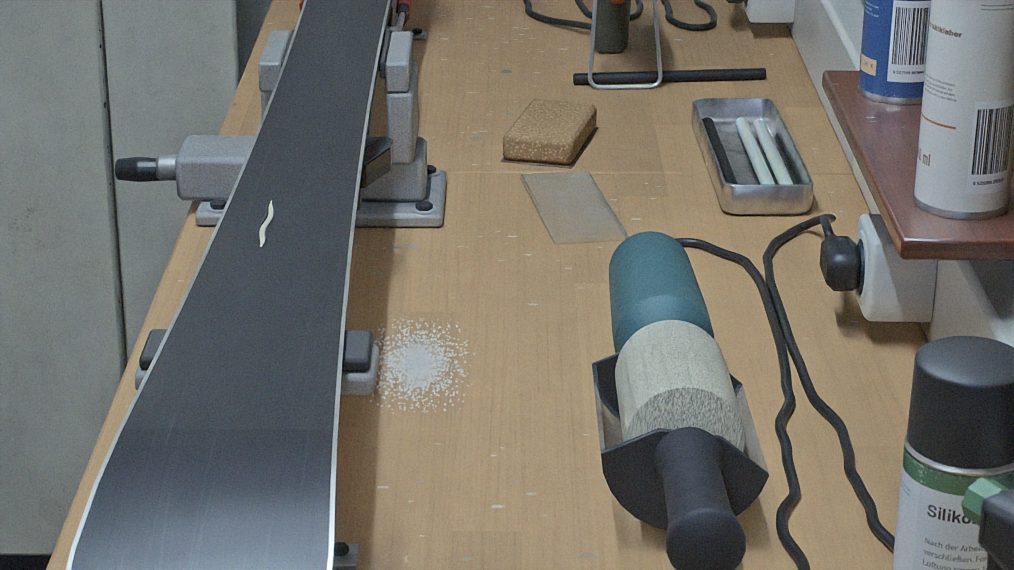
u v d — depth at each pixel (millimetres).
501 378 1404
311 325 1133
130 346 2635
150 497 960
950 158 1244
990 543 727
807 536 1210
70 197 2556
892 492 1260
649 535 1210
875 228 1441
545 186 1749
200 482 969
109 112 2533
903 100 1460
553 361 1430
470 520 1225
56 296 2609
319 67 1581
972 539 974
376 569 1173
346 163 1381
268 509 953
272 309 1153
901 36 1442
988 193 1250
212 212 1655
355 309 1509
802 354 1443
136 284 2602
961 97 1227
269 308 1154
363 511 1234
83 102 2508
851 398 1379
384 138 1552
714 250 1607
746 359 1435
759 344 1458
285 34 1685
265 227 1269
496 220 1676
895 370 1420
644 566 1178
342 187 1338
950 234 1233
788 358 1437
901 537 998
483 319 1494
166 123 2519
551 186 1749
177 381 1065
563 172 1784
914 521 985
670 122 1908
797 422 1346
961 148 1239
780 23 2216
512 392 1384
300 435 1008
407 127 1634
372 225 1656
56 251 2585
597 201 1717
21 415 2674
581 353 1442
